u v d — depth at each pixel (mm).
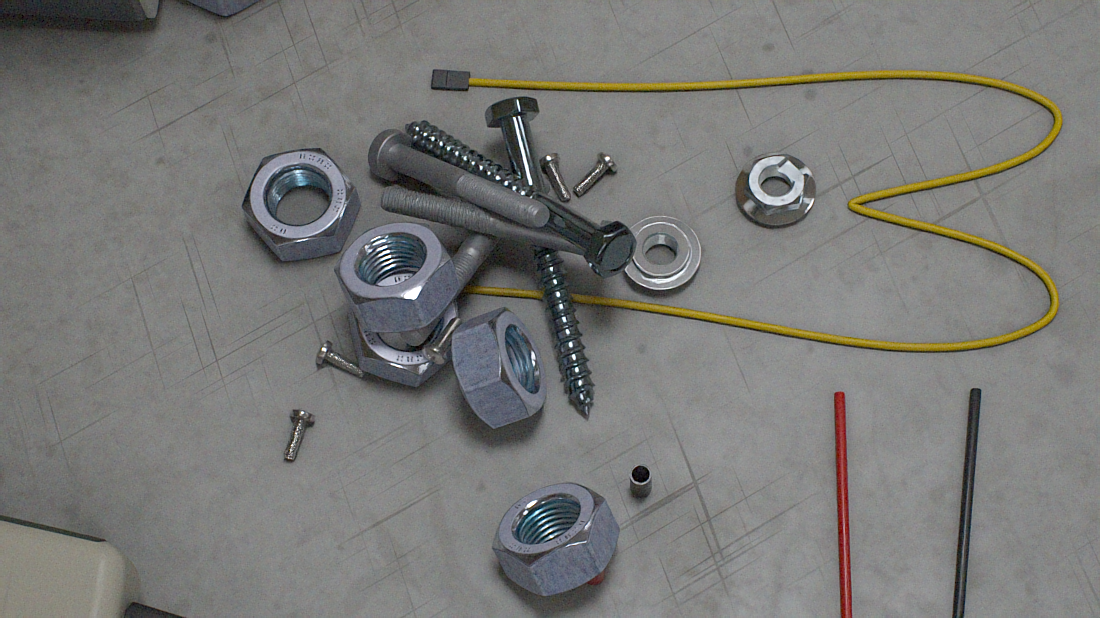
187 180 908
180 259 897
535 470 860
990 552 840
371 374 876
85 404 878
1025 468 850
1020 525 843
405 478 861
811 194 887
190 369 881
